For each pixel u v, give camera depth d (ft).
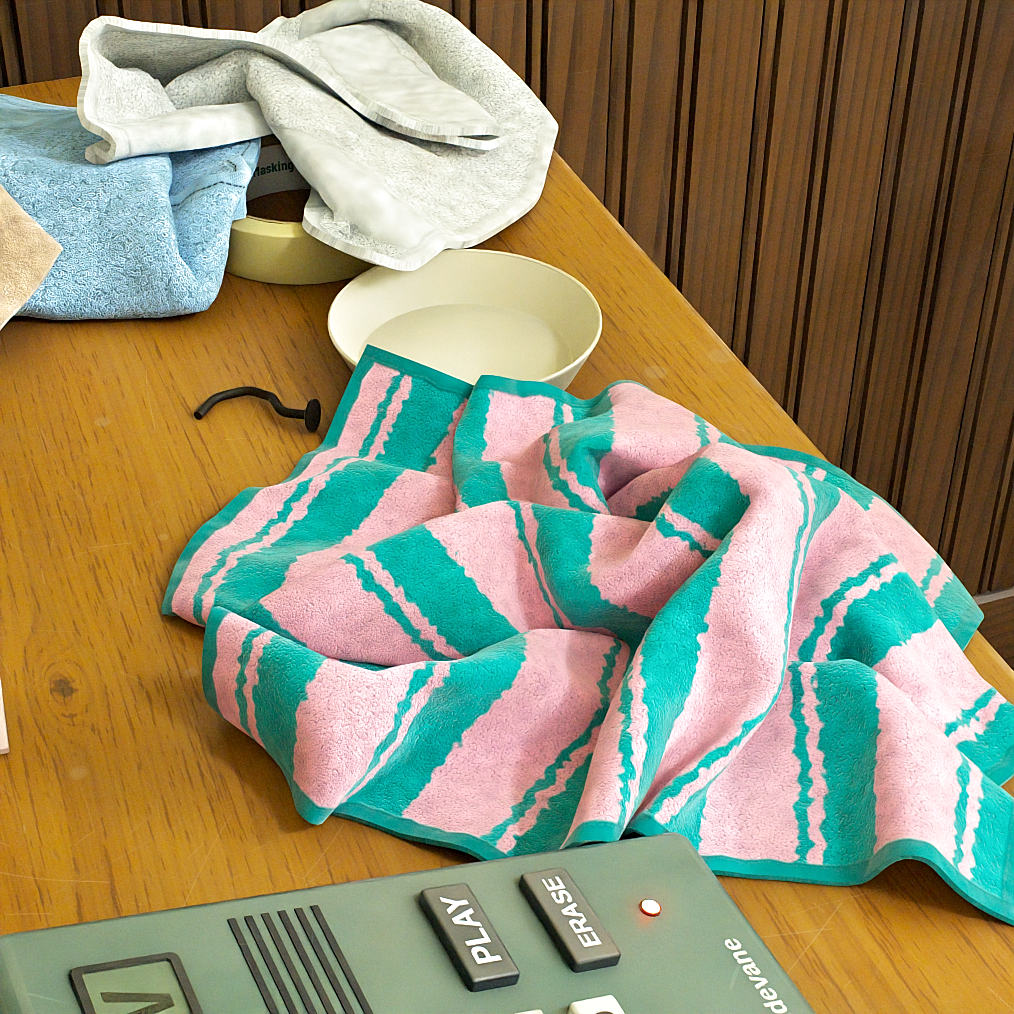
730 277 4.346
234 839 1.932
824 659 2.096
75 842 1.927
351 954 1.610
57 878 1.889
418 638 2.098
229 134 2.851
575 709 2.010
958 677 2.089
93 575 2.257
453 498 2.346
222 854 1.916
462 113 3.027
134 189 2.702
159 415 2.518
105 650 2.154
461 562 2.117
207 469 2.425
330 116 2.879
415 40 3.349
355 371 2.467
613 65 3.929
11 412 2.519
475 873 1.730
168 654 2.150
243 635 1.977
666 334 2.688
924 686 2.037
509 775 1.996
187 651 2.154
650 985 1.662
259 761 2.019
